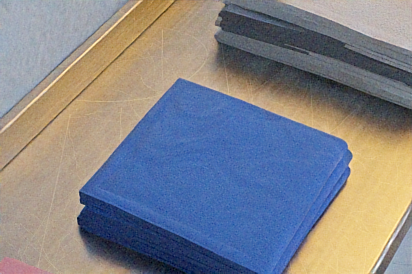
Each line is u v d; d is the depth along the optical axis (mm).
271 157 741
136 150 743
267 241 681
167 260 711
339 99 845
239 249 677
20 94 785
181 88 799
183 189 715
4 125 763
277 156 742
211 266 692
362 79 845
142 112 829
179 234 687
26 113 780
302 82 861
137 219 700
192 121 768
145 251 717
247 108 783
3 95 764
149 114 774
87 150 795
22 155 790
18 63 767
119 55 884
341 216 748
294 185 720
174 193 712
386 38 811
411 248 1462
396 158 794
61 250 720
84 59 830
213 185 719
